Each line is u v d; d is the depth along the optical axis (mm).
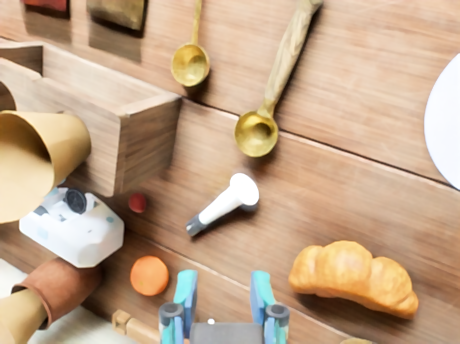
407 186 371
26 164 383
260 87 400
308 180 412
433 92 334
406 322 419
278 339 222
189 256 521
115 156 374
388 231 394
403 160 365
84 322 635
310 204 420
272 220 447
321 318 464
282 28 371
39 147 393
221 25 396
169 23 420
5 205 331
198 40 412
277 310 239
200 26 406
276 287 477
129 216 544
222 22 394
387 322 428
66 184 578
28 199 344
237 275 497
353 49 351
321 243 430
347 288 368
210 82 422
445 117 336
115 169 380
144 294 534
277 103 398
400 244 393
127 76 457
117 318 533
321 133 389
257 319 247
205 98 431
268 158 423
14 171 374
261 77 396
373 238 403
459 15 310
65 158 346
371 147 373
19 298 507
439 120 339
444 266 382
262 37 382
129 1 413
